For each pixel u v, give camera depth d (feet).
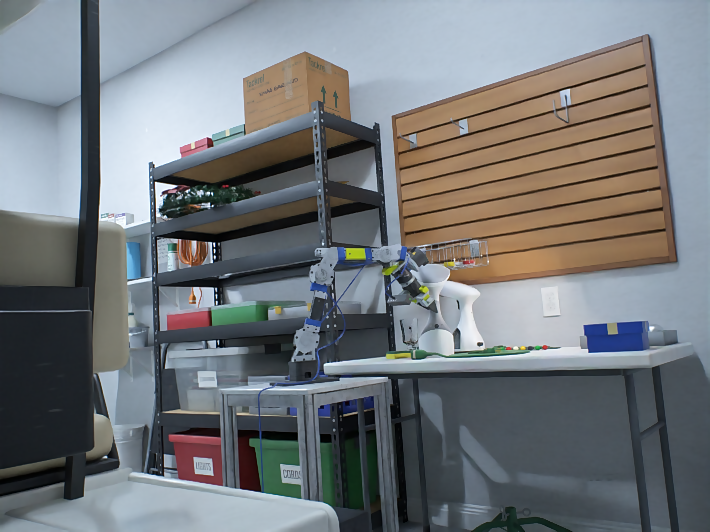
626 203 7.677
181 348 12.864
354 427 8.654
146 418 13.467
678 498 7.233
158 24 12.646
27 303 3.531
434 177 9.401
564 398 8.080
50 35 12.798
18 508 3.654
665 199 7.405
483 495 8.690
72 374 2.911
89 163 3.855
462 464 8.907
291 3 11.431
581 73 8.091
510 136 8.643
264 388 6.704
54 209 16.111
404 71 9.845
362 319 9.093
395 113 9.909
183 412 10.529
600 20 8.040
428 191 9.397
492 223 8.741
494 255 8.753
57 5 11.724
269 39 11.735
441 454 9.117
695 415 7.170
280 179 11.380
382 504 7.016
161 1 11.821
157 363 10.844
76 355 2.937
